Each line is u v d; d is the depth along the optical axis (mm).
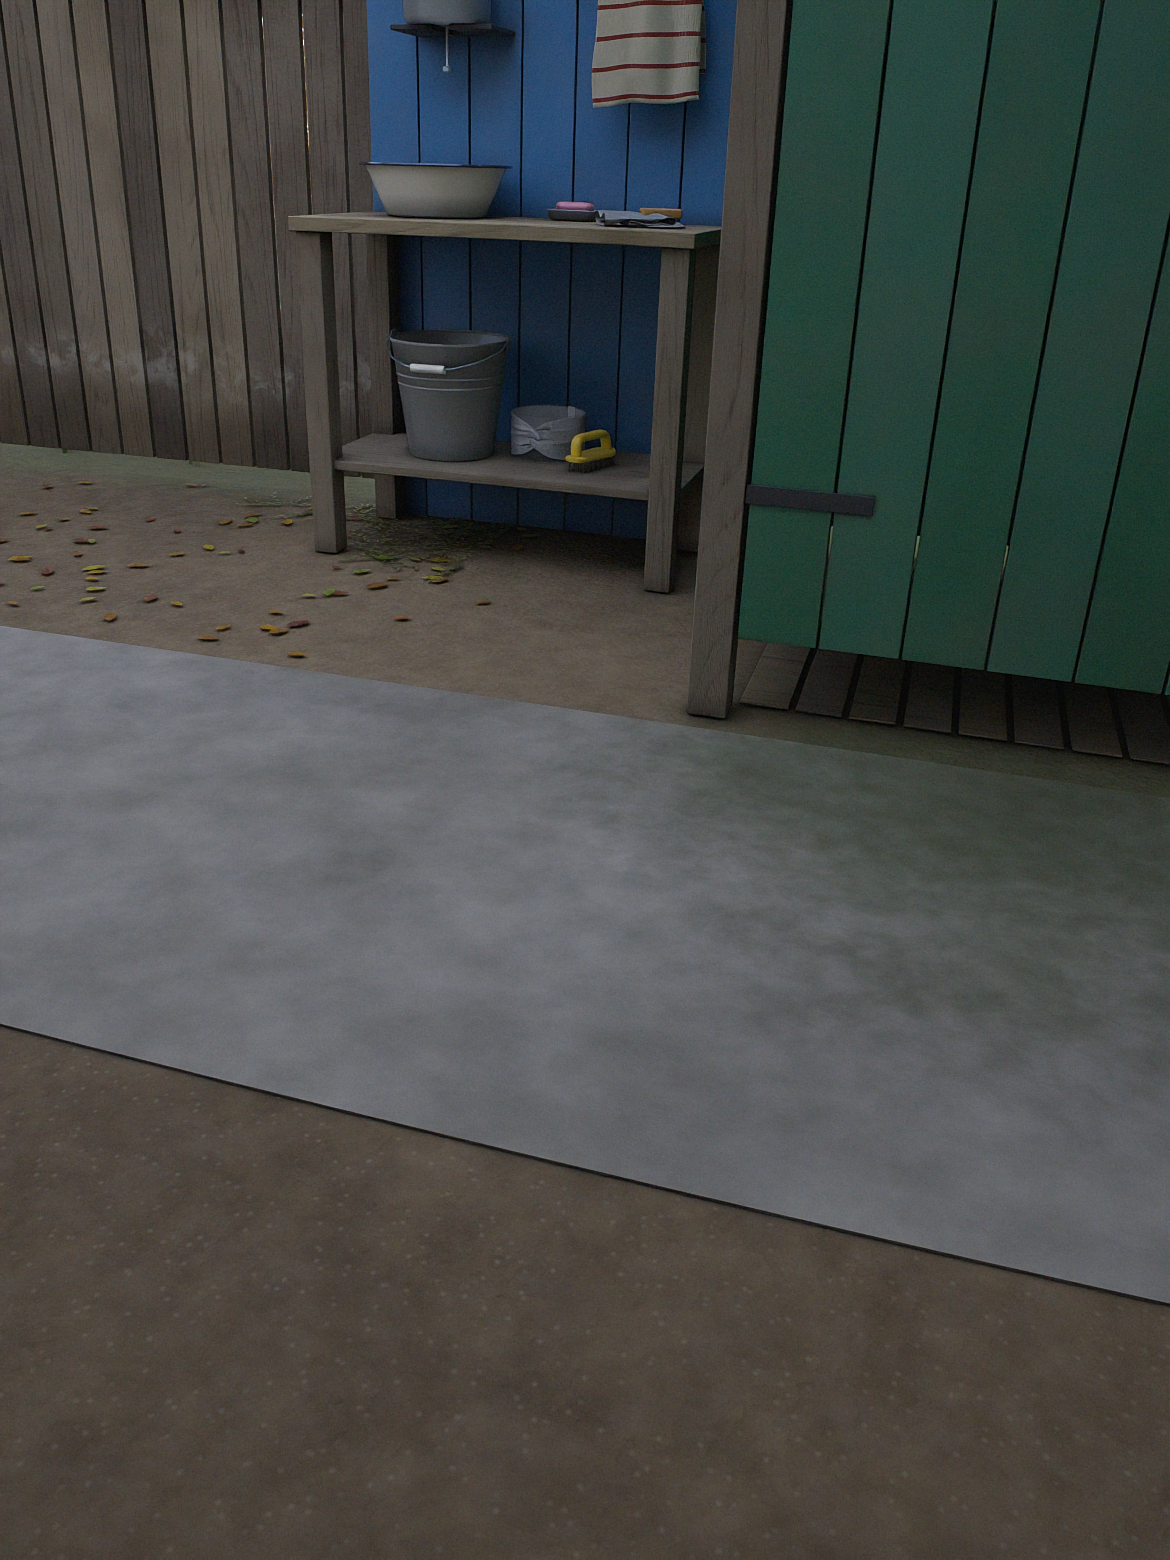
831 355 1837
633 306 2917
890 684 2297
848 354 1830
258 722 2068
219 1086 1263
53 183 3350
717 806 1847
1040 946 1534
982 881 1673
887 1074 1307
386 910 1564
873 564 1952
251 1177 1152
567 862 1685
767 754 2016
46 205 3383
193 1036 1328
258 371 3412
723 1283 1058
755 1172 1173
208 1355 976
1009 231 1699
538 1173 1169
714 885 1643
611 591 2773
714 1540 854
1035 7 1579
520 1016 1378
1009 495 1848
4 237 3461
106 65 3168
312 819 1772
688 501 3010
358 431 3416
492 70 2785
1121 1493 890
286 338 3348
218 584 2737
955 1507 879
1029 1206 1142
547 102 2781
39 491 3447
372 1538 847
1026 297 1728
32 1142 1181
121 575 2777
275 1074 1277
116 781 1859
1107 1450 922
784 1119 1240
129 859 1656
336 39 2980
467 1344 995
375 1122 1224
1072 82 1603
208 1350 980
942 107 1659
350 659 2350
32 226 3422
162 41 3101
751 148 1749
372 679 2264
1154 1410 953
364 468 2855
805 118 1713
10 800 1794
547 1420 935
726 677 2104
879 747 2064
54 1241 1073
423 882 1627
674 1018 1384
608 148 2786
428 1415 936
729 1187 1155
